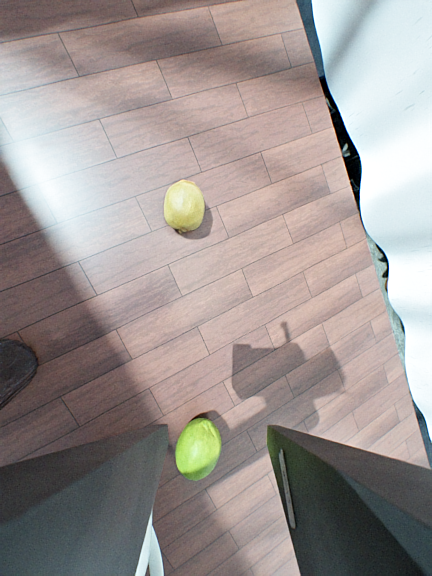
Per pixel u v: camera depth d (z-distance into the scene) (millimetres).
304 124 298
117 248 248
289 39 283
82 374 248
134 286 256
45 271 231
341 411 356
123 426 265
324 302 330
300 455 60
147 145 248
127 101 239
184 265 269
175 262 266
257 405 312
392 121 270
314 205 312
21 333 229
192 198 223
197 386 286
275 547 342
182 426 285
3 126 212
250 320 299
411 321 360
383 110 269
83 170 233
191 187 224
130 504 57
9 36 207
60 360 241
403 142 270
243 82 271
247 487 319
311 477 53
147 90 243
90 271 242
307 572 55
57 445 247
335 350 343
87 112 230
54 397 242
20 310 227
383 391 378
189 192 222
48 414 242
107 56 230
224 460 305
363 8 237
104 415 258
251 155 281
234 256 286
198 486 298
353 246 336
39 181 223
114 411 260
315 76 297
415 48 219
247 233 288
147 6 237
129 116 241
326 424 349
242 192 282
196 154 263
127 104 239
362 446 375
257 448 318
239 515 319
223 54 262
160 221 258
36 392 237
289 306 314
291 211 303
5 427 232
